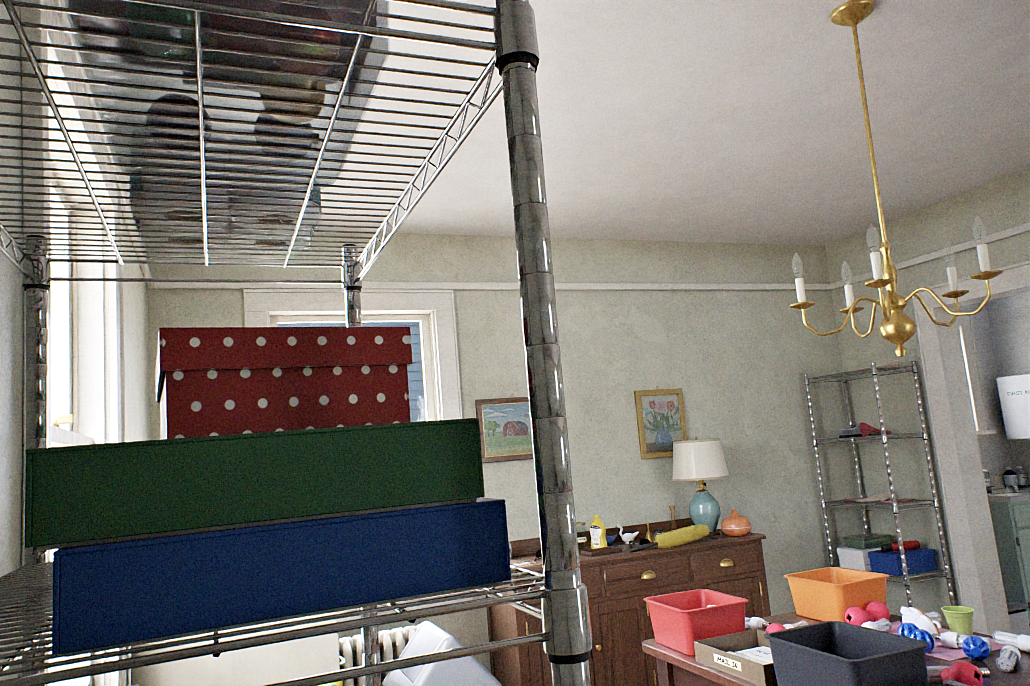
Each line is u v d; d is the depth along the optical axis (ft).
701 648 8.067
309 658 8.128
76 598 1.410
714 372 16.295
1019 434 18.466
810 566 16.428
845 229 16.692
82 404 7.252
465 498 1.715
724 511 15.850
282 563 1.551
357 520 1.622
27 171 4.120
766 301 17.103
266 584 1.534
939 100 10.326
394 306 13.854
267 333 1.844
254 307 12.954
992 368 19.385
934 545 15.539
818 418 17.131
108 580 1.433
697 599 9.390
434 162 10.921
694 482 15.693
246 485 1.567
